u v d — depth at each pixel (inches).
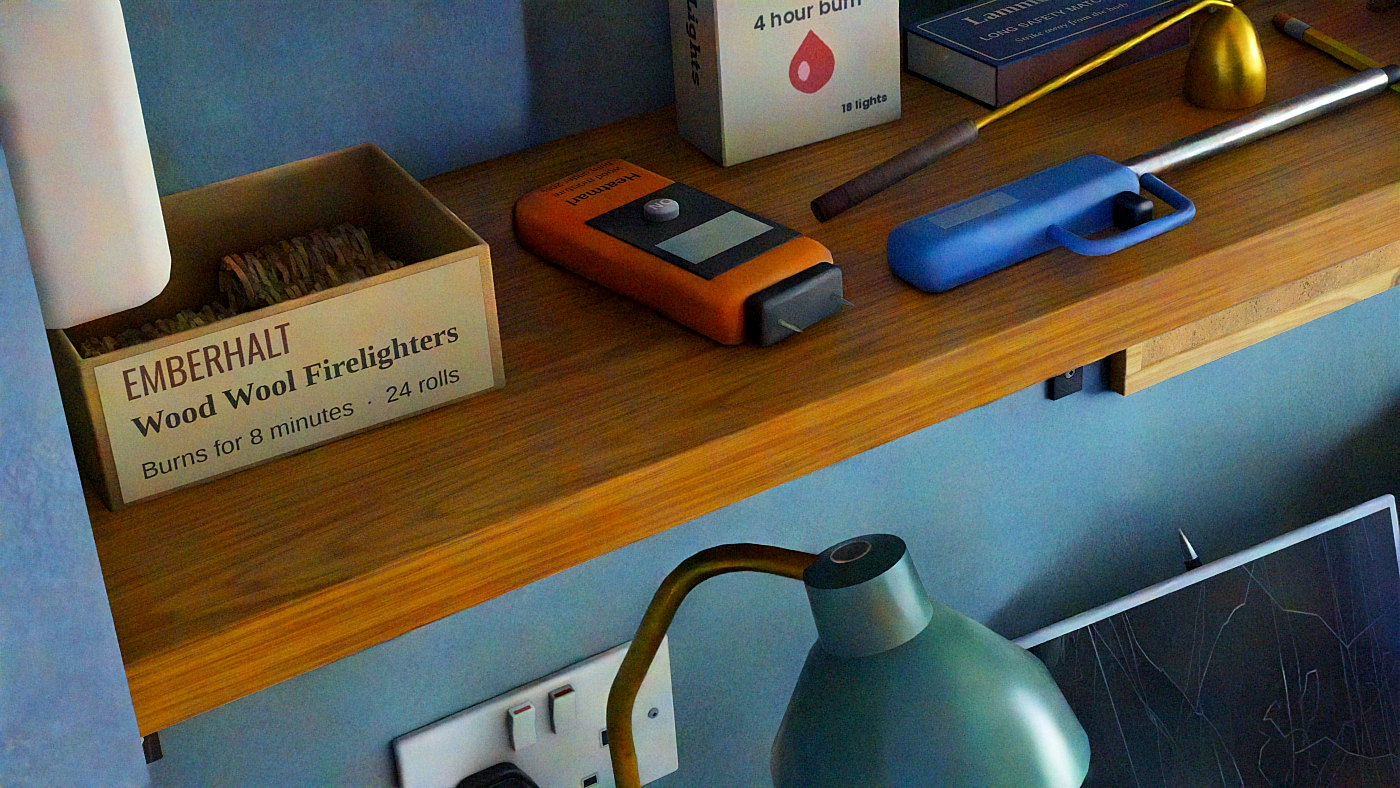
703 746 45.60
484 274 29.75
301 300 28.61
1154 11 38.85
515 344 31.73
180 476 28.78
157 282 18.16
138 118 17.59
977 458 46.49
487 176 36.68
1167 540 50.88
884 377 30.33
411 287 29.28
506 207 35.62
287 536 27.85
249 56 34.33
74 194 17.42
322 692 39.93
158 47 33.50
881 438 30.70
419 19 35.62
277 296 30.84
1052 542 48.80
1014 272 32.66
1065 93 38.12
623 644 43.14
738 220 32.47
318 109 35.31
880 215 34.54
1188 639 41.30
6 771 18.22
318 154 35.63
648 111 38.65
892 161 34.62
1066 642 40.15
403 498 28.44
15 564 17.51
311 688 39.77
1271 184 34.62
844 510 45.04
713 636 44.50
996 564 48.12
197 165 34.60
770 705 46.16
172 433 28.47
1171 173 35.18
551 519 28.20
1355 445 53.21
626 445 29.20
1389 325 52.05
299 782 40.47
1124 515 49.73
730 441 29.27
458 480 28.72
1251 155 35.56
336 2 34.74
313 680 39.72
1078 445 47.99
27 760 18.28
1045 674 33.63
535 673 42.41
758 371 30.65
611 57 37.81
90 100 17.19
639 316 32.22
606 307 32.51
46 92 16.98
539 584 41.59
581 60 37.52
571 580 41.96
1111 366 47.40
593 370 30.95
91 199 17.51
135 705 26.02
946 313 31.72
